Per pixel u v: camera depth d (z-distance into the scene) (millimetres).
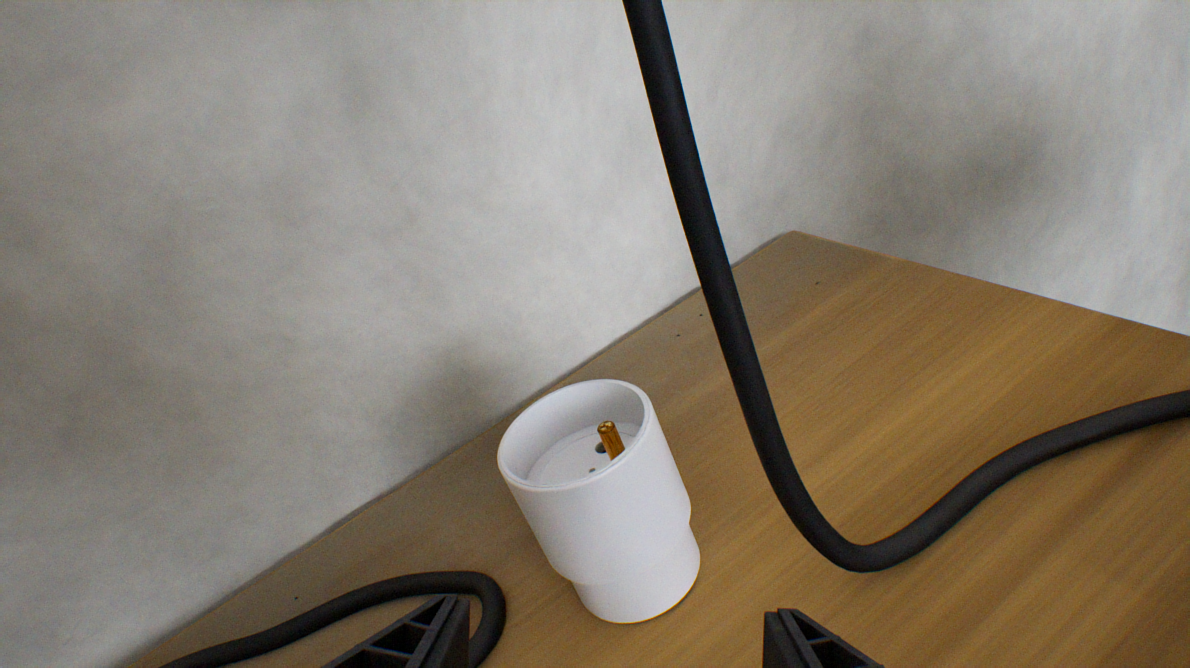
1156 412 220
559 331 343
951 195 445
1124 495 210
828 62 374
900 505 231
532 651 232
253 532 301
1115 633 183
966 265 470
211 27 248
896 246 435
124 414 267
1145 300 587
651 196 346
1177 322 622
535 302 333
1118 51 484
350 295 293
